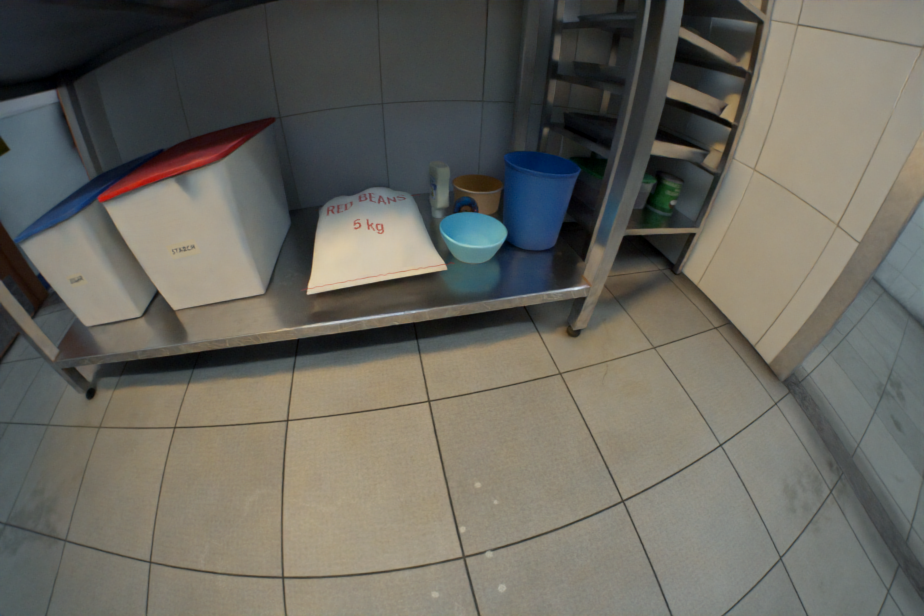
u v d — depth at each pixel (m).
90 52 0.314
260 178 0.553
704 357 0.687
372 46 0.653
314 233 0.760
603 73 0.619
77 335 0.445
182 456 0.455
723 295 0.812
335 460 0.502
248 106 0.661
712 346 0.715
